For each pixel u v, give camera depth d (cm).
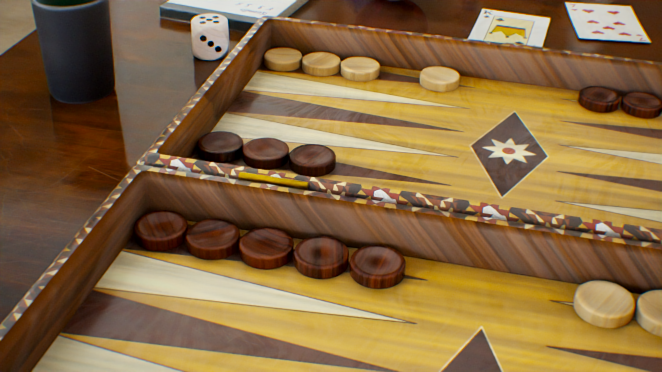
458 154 58.1
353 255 47.3
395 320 44.1
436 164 57.0
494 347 42.5
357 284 46.4
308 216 48.8
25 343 39.6
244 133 59.9
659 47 76.4
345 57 69.9
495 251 47.0
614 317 43.5
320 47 70.0
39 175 56.4
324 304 45.0
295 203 48.6
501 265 47.4
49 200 53.9
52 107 64.3
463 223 46.8
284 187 49.1
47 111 63.7
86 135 60.9
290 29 69.8
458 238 47.1
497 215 47.6
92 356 41.4
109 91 65.9
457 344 42.7
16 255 49.2
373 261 47.0
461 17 81.0
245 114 62.2
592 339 43.1
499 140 59.8
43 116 63.1
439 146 59.0
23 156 58.3
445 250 47.8
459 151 58.5
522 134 60.6
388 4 83.3
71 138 60.5
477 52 67.0
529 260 46.8
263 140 57.6
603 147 59.4
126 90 66.8
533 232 46.1
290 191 48.7
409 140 59.5
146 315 43.9
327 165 55.2
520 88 66.7
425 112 63.0
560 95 65.9
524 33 77.9
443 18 80.7
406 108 63.5
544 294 46.0
